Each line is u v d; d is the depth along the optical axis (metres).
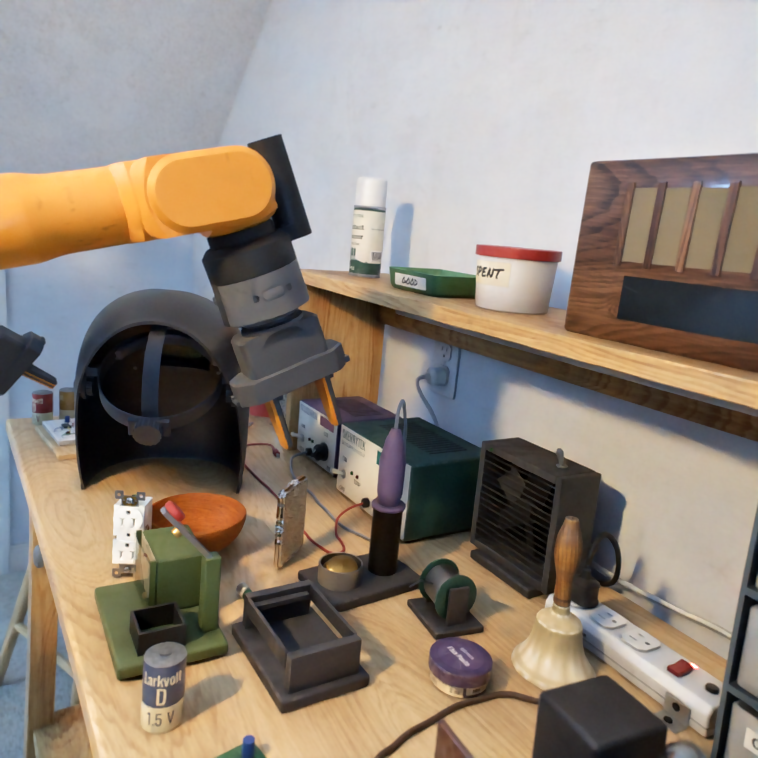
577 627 0.693
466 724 0.626
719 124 0.775
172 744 0.576
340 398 1.296
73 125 1.947
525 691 0.678
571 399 0.960
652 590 0.865
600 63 0.906
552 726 0.484
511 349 1.007
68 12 1.667
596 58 0.911
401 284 1.008
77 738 1.398
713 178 0.591
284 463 1.217
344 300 1.274
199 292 2.360
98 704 0.614
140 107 1.945
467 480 0.983
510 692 0.665
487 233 1.096
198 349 1.055
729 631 0.786
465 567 0.906
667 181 0.624
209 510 0.925
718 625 0.788
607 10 0.896
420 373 1.265
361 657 0.702
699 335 0.604
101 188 0.588
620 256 0.663
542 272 0.831
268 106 1.803
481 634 0.762
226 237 0.644
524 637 0.765
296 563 0.875
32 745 1.424
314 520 1.001
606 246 0.678
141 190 0.584
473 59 1.114
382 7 1.332
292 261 0.670
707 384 0.558
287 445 0.723
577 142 0.939
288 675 0.621
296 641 0.698
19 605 1.773
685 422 0.816
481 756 0.592
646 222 0.641
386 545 0.830
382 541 0.830
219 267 0.646
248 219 0.619
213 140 2.117
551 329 0.723
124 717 0.601
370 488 1.019
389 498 0.820
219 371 1.138
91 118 1.940
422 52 1.228
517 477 0.866
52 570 0.819
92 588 0.785
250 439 1.328
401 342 1.315
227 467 1.175
